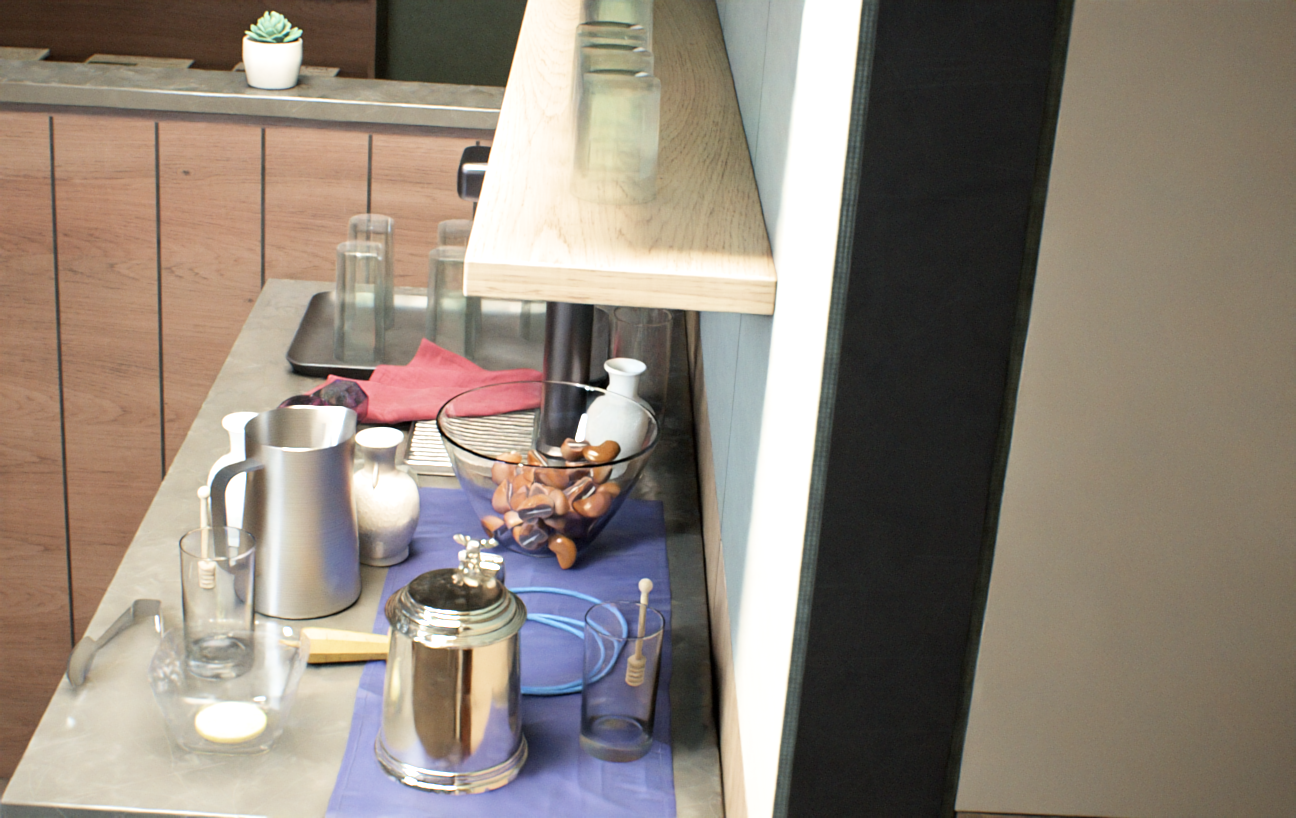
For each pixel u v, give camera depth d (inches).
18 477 117.33
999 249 45.69
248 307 113.45
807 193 51.97
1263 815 51.62
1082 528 48.40
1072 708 50.32
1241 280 46.02
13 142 109.64
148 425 116.15
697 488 88.22
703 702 71.08
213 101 108.31
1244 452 47.68
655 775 66.38
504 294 58.47
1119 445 47.58
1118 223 45.48
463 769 64.35
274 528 73.40
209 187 110.75
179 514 82.11
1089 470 47.82
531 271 58.21
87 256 112.20
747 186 67.30
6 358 114.48
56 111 109.00
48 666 122.18
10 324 113.69
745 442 66.28
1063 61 44.12
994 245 45.66
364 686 70.38
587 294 58.49
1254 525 48.42
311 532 73.51
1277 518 48.35
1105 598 49.13
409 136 109.78
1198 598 49.16
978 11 43.61
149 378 115.03
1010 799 51.33
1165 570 48.86
